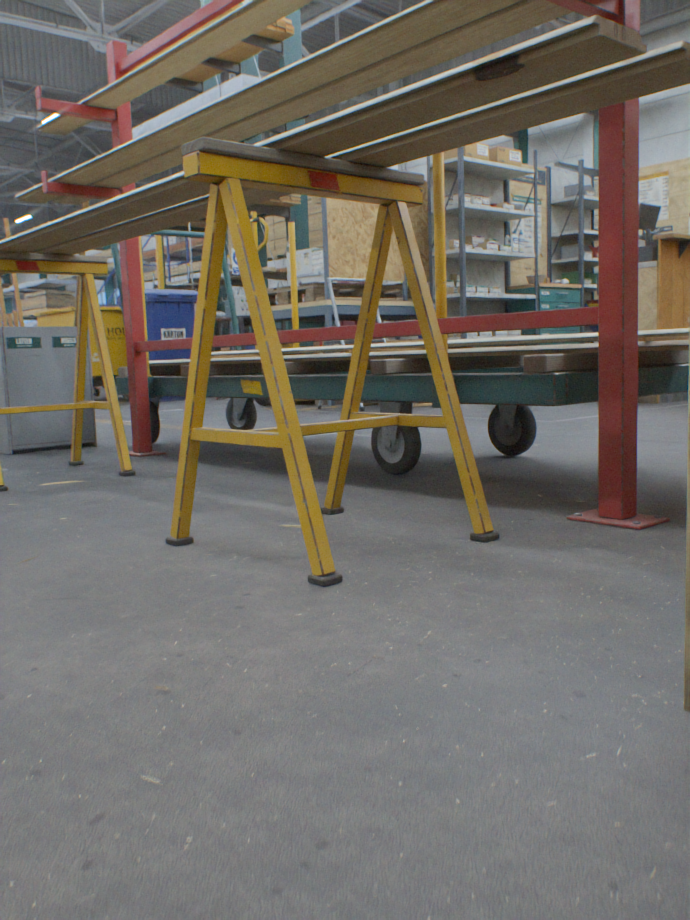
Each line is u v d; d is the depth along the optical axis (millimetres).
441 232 2223
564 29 1045
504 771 753
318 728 854
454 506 2054
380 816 687
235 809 705
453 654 1049
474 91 1227
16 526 1997
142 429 3447
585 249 7725
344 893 590
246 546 1696
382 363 2493
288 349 3552
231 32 2551
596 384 2156
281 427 1423
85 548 1731
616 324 1741
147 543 1758
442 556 1555
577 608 1216
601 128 1719
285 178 1549
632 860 615
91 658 1081
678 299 5466
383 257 1806
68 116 3351
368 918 562
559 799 703
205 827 679
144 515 2082
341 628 1165
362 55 1939
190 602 1316
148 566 1559
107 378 2867
